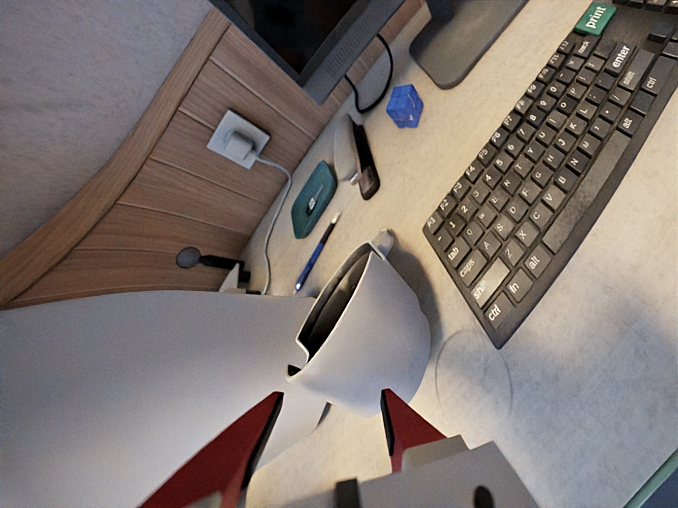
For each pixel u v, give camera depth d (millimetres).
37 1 187
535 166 176
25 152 221
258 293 326
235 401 113
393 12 245
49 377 81
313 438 192
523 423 124
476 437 134
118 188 260
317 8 193
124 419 82
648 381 102
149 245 318
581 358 123
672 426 92
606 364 115
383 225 252
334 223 293
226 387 111
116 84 223
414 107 276
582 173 154
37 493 72
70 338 90
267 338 151
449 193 203
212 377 107
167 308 116
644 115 140
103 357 88
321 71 229
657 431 94
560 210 154
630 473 93
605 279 132
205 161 319
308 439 194
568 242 143
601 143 154
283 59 196
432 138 265
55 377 81
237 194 386
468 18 308
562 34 224
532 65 230
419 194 242
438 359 168
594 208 142
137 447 83
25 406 76
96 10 198
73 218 254
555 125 173
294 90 365
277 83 340
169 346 102
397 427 75
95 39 204
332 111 435
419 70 336
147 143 256
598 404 109
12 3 185
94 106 224
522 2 264
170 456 90
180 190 312
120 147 243
